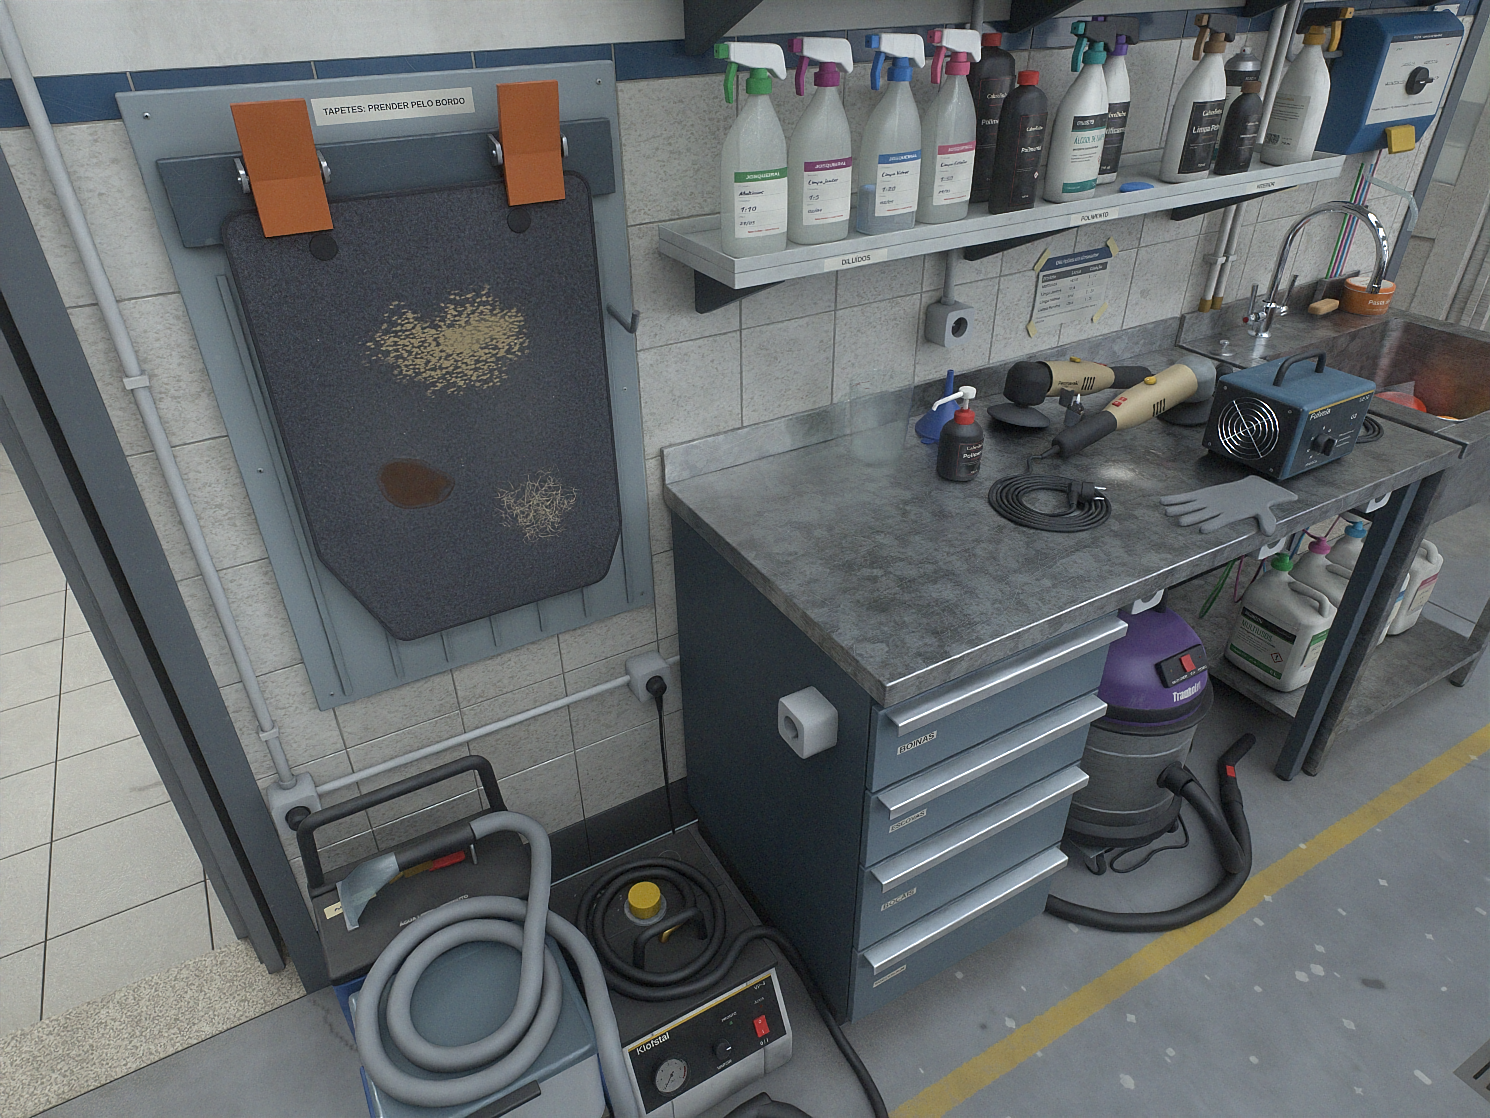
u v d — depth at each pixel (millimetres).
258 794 1581
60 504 1312
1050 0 1536
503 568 1558
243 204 1151
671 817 2030
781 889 1761
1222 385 1685
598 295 1420
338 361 1279
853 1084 1677
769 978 1628
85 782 2338
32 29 1017
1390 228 2507
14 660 2760
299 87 1142
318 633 1483
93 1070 1723
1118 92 1621
